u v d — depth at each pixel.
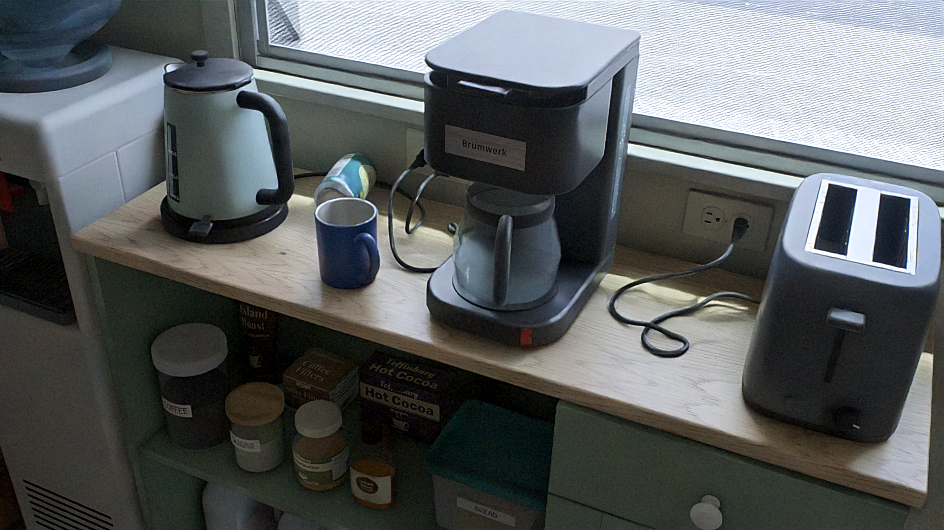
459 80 0.945
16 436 1.632
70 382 1.475
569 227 1.165
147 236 1.288
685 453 0.997
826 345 0.915
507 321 1.066
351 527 1.365
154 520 1.586
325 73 1.404
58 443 1.581
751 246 1.232
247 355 1.614
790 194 1.146
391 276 1.216
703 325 1.139
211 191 1.246
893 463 0.937
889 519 0.927
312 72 1.413
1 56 1.392
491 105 0.941
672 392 1.025
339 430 1.455
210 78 1.203
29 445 1.627
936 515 1.312
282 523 1.570
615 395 1.018
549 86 0.910
